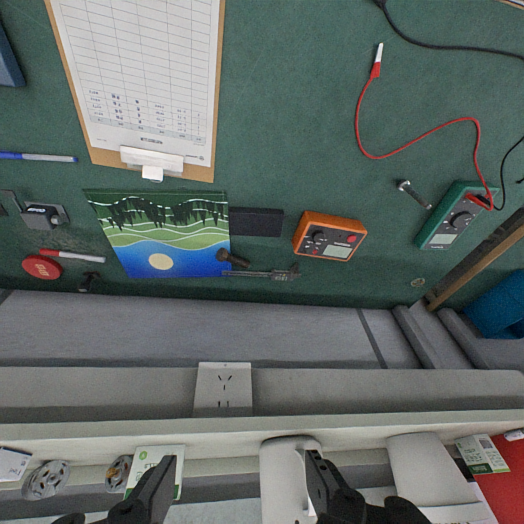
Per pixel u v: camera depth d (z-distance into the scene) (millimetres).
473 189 491
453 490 313
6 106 372
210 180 476
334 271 704
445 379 474
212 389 356
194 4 305
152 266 638
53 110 379
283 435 318
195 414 329
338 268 696
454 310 913
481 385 478
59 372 364
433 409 425
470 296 848
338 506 91
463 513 294
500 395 469
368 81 376
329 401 403
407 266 708
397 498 93
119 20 311
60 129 399
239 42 336
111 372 377
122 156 425
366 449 505
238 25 324
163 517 111
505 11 330
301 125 417
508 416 361
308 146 443
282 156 453
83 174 455
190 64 347
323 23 327
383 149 456
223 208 523
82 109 378
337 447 451
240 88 374
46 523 358
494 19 335
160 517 107
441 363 704
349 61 358
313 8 316
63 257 600
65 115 385
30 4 299
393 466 369
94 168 448
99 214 515
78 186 471
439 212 549
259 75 364
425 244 597
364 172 487
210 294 747
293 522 258
